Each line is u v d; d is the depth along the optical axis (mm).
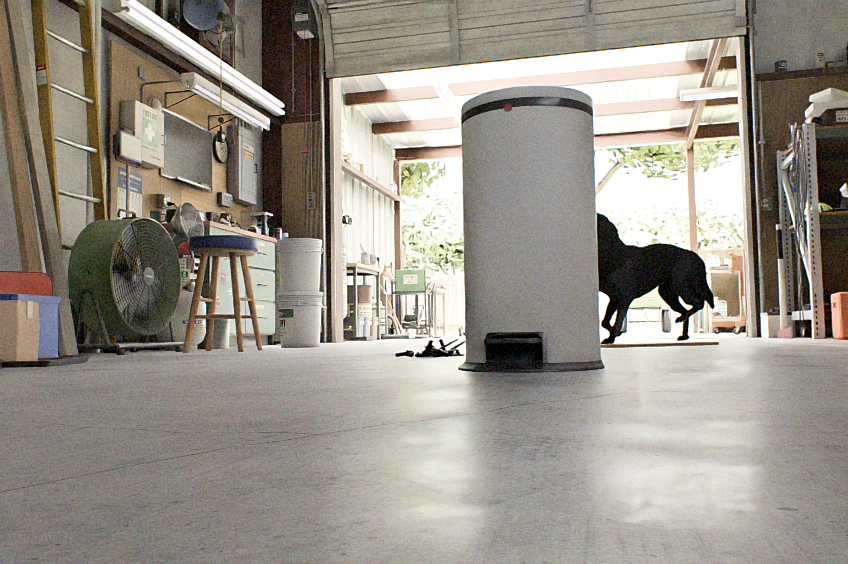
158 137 5431
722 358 2319
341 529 381
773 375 1499
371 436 717
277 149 7405
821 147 5815
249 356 3292
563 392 1175
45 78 4117
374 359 2693
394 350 3907
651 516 398
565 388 1253
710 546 342
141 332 4261
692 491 456
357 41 7056
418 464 563
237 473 539
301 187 7217
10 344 2583
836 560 320
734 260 8850
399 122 10938
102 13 4805
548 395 1127
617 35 6516
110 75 5132
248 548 350
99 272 3893
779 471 515
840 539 351
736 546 342
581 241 1823
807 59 6399
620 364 2040
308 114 7246
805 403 957
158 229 4362
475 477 510
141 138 5230
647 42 6438
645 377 1496
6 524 404
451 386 1338
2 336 2581
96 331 4120
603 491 460
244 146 6739
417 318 10906
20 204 3685
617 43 6527
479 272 1853
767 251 6190
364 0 6929
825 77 6161
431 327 10690
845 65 6324
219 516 413
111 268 3878
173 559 336
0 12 3835
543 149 1800
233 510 426
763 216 6213
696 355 2589
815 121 5383
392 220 12073
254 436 731
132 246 4059
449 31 6842
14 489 495
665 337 7116
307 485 492
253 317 4399
